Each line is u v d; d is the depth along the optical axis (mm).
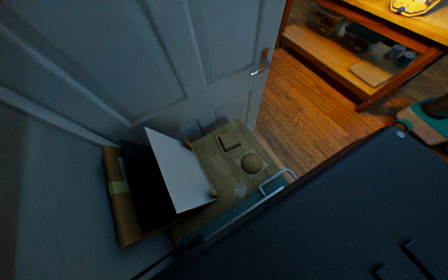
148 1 375
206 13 468
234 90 852
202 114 875
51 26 329
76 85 441
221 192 740
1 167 284
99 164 533
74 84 435
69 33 351
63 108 468
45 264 270
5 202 264
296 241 137
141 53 462
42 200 317
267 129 1698
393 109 1662
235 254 136
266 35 656
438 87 1732
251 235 142
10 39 313
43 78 387
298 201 151
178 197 465
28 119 380
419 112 1388
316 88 1889
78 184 415
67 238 323
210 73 670
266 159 792
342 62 1718
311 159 1504
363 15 1252
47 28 328
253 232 143
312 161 1494
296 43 1938
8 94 352
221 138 831
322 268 127
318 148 1547
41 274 259
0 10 285
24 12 297
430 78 1796
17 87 375
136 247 491
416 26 1006
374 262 125
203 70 645
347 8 1320
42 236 287
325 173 161
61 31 342
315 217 143
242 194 727
